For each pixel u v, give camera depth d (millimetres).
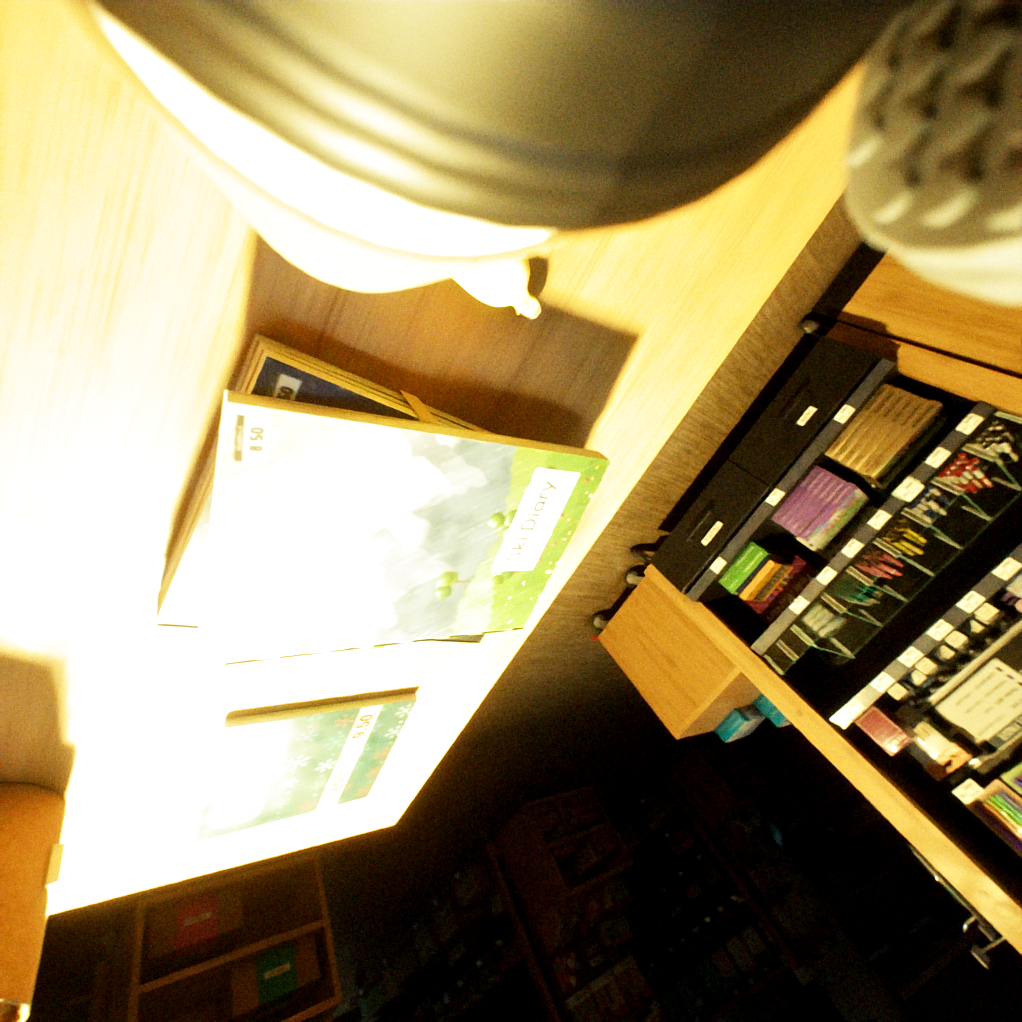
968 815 1270
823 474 1408
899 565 1359
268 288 206
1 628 236
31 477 206
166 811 368
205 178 178
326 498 222
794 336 1599
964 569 1367
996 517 1339
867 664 1488
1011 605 1264
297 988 1589
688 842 3605
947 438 1234
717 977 3481
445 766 2224
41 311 178
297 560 234
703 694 1601
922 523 1356
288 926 1937
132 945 1470
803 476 1435
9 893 256
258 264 200
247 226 191
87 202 167
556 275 264
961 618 1166
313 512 223
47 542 223
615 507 410
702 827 3581
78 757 301
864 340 1409
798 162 295
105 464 216
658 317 313
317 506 222
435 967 3317
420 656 404
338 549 242
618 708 2827
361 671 380
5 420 191
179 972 1461
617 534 1786
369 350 241
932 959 4989
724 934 3591
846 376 1340
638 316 306
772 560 1480
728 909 3368
